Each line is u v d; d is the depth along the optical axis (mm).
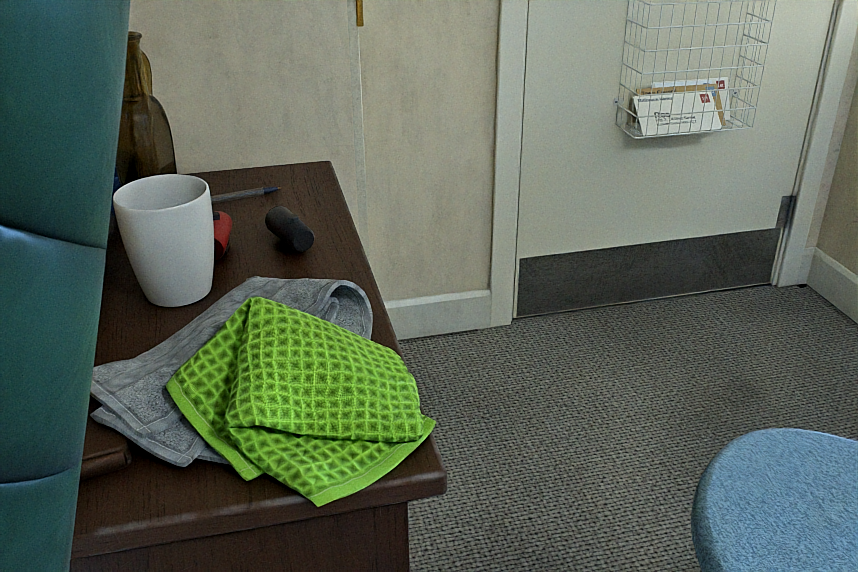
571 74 1998
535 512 1671
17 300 215
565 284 2300
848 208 2292
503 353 2175
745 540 487
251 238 847
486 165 2059
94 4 202
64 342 239
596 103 2052
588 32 1956
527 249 2214
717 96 2084
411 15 1833
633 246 2292
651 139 2140
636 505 1686
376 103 1913
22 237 207
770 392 2017
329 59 1044
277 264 797
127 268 791
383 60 1868
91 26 203
